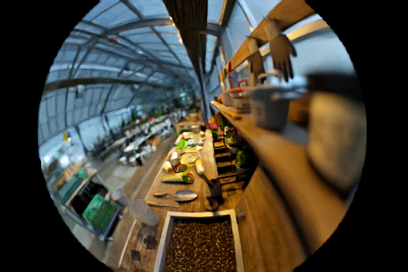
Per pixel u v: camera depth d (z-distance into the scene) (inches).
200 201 18.27
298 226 2.03
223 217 14.88
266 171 8.26
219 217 14.82
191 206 17.27
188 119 106.24
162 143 136.50
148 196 20.29
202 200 18.45
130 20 22.20
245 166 21.34
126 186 58.52
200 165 28.21
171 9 14.89
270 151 5.09
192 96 229.66
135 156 89.95
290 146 4.80
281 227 3.43
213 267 4.57
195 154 37.09
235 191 18.88
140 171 78.33
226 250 7.77
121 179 66.73
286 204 4.21
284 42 4.79
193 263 5.62
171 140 141.11
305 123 6.79
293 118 8.75
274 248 2.38
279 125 7.22
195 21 24.34
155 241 8.76
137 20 23.29
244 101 13.87
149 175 72.10
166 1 9.95
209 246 9.19
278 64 7.55
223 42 32.63
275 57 7.44
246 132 8.43
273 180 6.84
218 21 28.15
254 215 7.86
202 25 27.27
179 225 14.12
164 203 18.33
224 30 29.66
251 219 7.70
